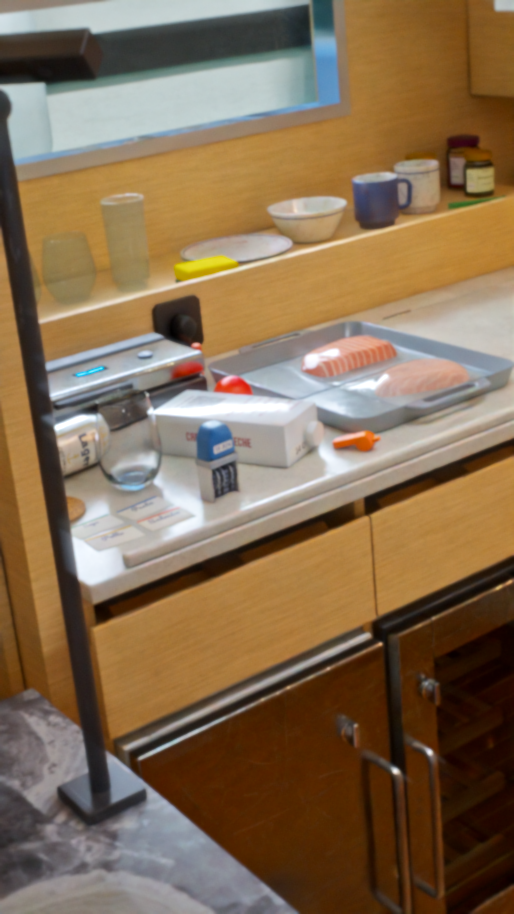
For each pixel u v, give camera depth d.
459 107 2.756
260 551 1.626
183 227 2.432
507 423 1.771
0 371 1.368
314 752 1.683
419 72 2.671
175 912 1.063
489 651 1.959
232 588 1.570
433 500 1.735
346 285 2.298
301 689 1.643
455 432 1.719
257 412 1.724
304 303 2.253
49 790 1.231
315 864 1.735
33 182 2.237
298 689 1.640
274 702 1.621
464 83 2.748
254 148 2.482
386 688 1.774
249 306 2.187
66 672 1.508
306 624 1.655
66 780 1.243
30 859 1.141
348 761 1.725
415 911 1.882
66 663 1.505
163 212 2.400
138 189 2.358
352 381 1.970
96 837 1.161
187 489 1.661
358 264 2.302
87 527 1.578
